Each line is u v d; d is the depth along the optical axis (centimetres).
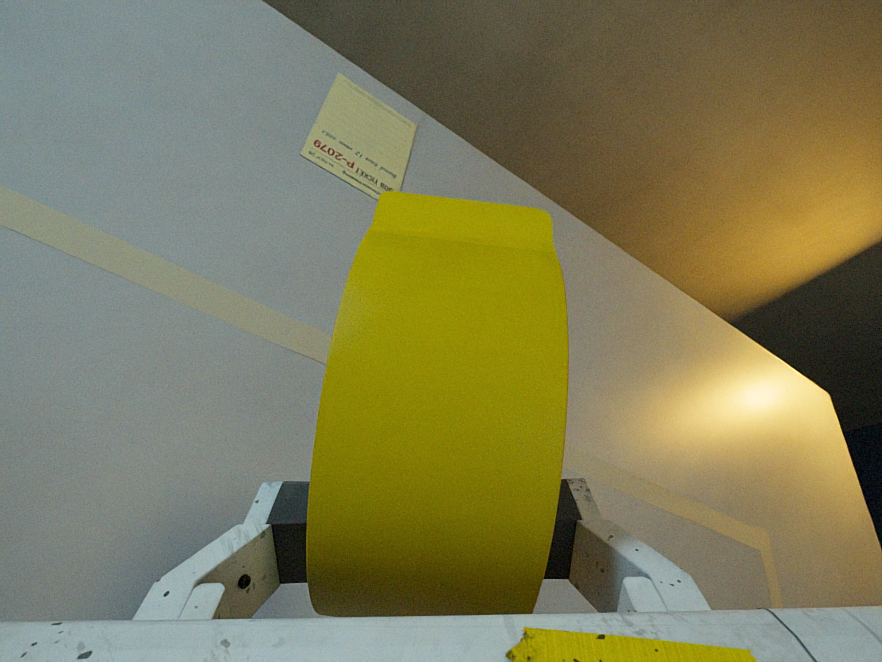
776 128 79.5
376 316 10.6
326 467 9.8
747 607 58.2
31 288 31.5
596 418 57.1
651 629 7.9
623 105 79.6
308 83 53.5
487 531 9.9
